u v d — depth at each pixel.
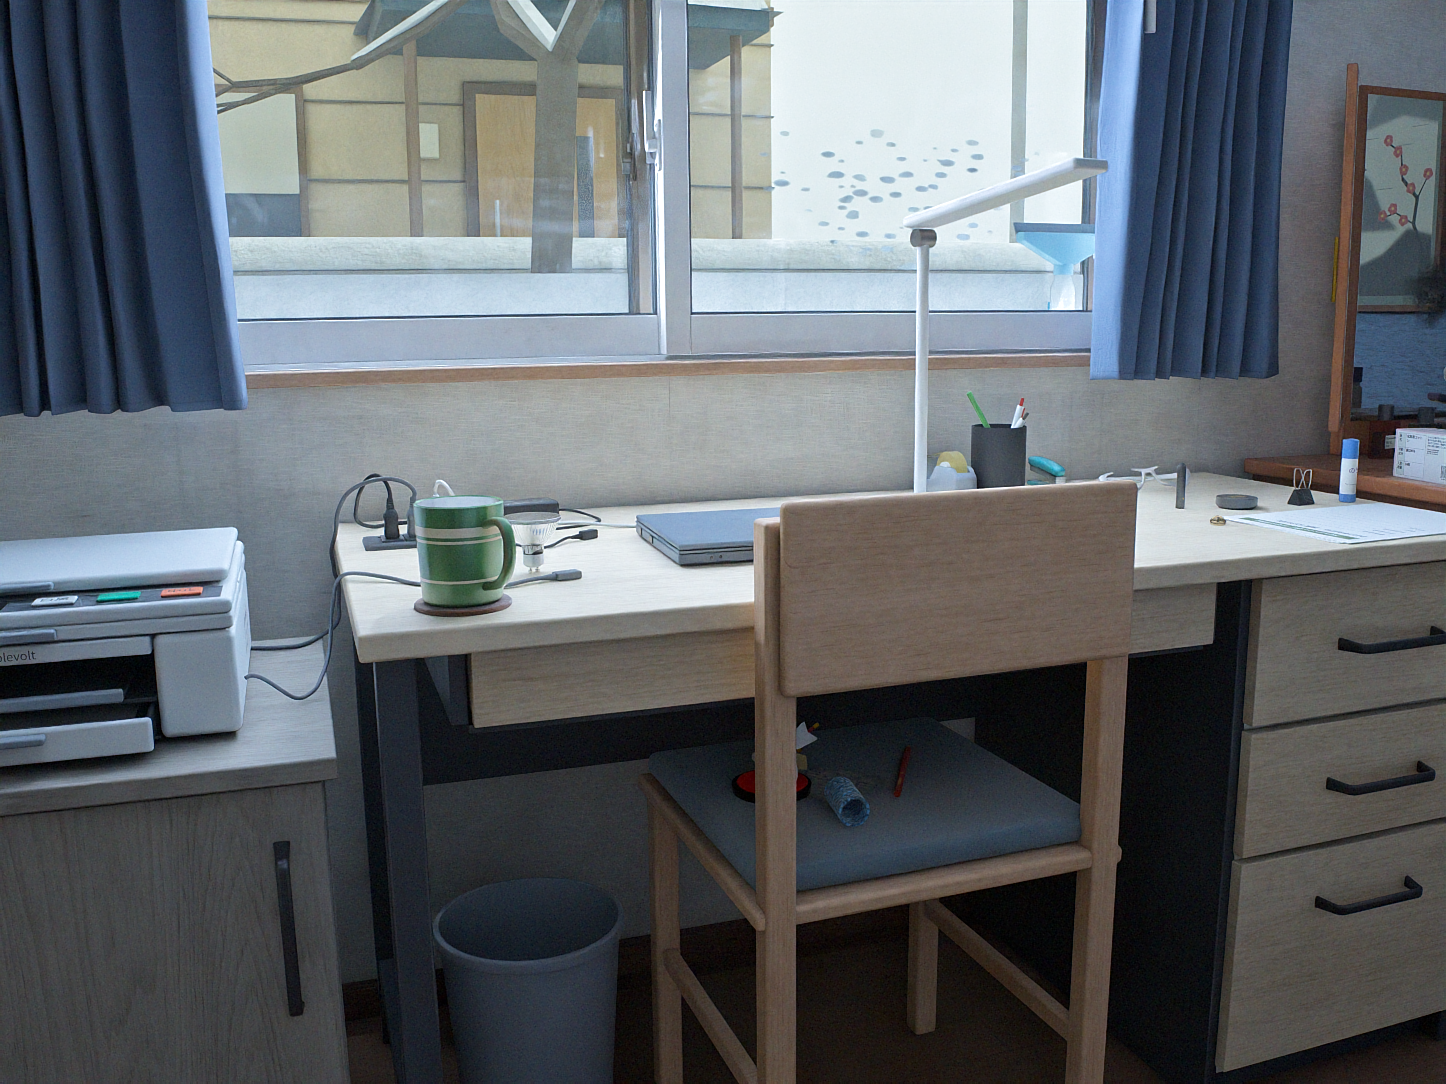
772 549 1.130
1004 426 1.885
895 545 1.150
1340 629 1.464
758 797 1.187
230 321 1.436
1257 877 1.485
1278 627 1.432
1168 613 1.376
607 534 1.549
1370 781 1.521
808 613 1.131
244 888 1.120
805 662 1.138
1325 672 1.467
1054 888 1.841
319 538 1.667
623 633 1.142
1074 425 2.020
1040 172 1.386
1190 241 1.957
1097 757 1.298
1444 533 1.489
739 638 1.213
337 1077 1.177
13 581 1.142
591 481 1.776
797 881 1.222
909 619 1.168
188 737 1.171
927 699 1.943
